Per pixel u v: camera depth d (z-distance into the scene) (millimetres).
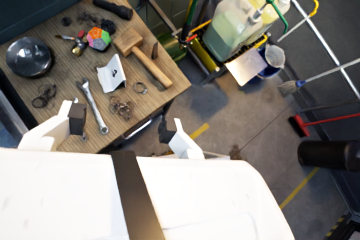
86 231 55
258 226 89
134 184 71
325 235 1647
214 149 1521
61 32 569
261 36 1363
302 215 1619
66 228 53
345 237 1669
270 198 102
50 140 78
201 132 1514
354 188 1513
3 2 441
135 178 74
